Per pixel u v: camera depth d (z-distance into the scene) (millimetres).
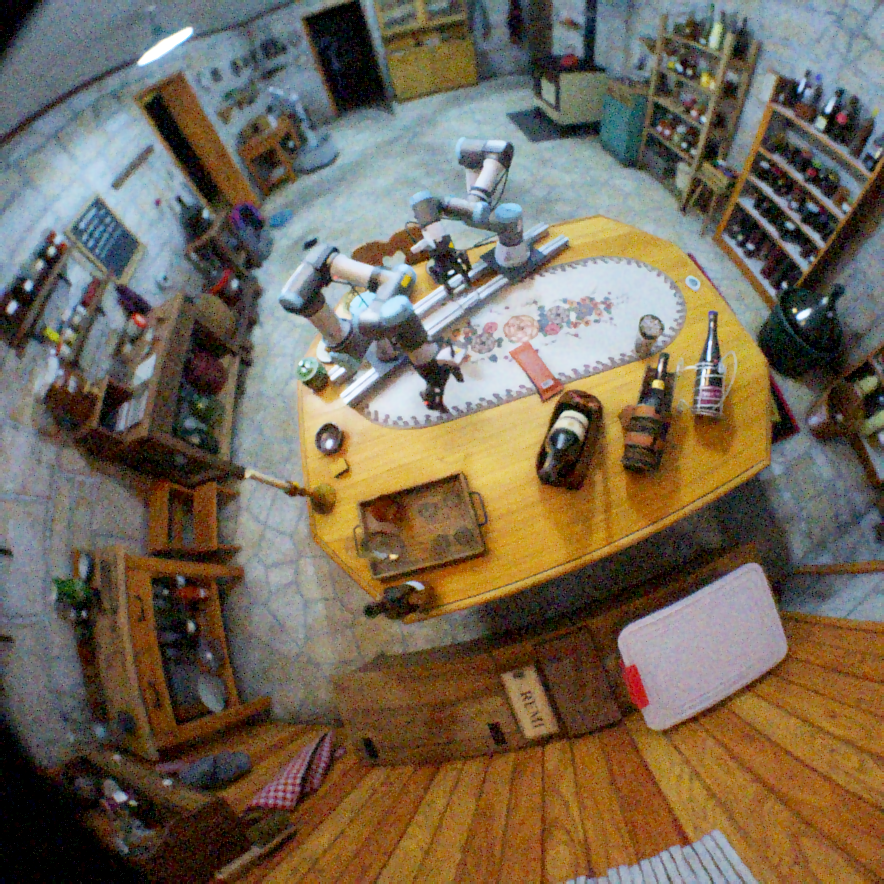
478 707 845
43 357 626
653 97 2145
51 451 622
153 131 1292
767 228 1790
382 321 623
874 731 233
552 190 2700
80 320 800
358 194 2933
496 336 1102
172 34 558
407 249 1248
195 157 3206
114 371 1110
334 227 2699
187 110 1760
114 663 465
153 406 1085
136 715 386
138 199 1285
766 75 1332
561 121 3023
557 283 1192
